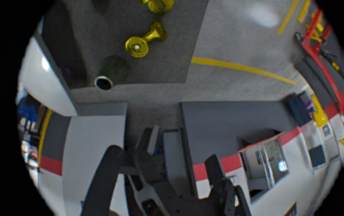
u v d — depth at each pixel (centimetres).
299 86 210.8
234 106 206.1
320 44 62.4
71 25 11.3
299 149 175.5
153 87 146.5
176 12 17.5
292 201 95.6
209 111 186.9
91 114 133.7
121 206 79.1
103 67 19.8
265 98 233.6
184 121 166.6
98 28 15.5
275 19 69.6
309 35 58.1
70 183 68.8
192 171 129.2
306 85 213.3
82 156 97.3
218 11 71.2
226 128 173.8
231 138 164.7
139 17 16.8
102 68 19.6
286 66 138.1
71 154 91.7
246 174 435.1
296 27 69.6
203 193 111.7
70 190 62.9
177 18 18.8
